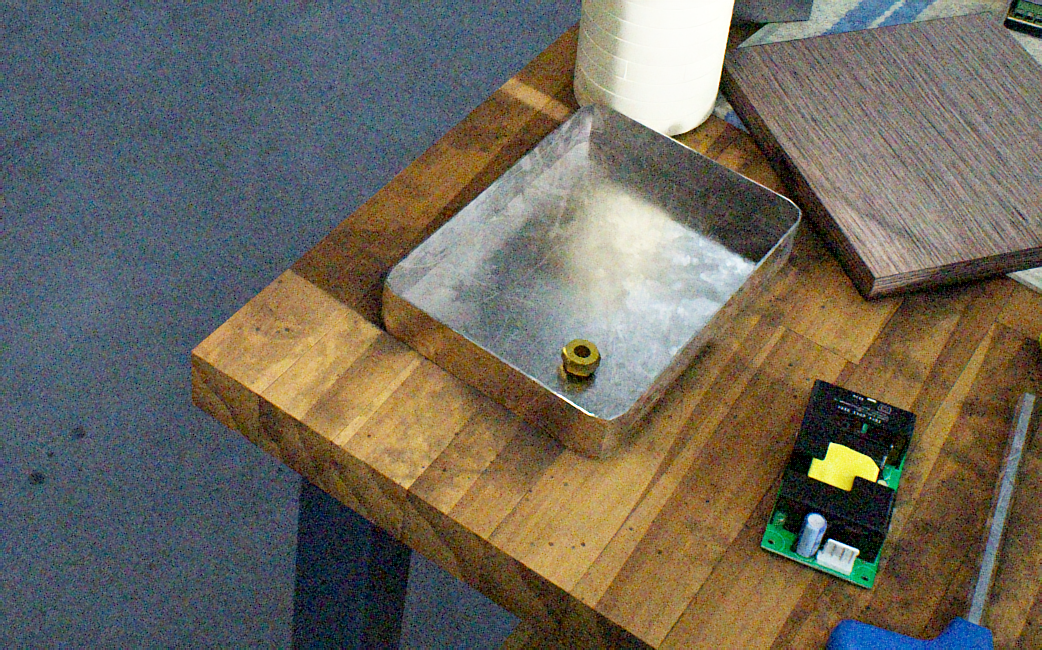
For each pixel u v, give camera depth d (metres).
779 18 1.045
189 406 1.878
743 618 0.710
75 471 1.795
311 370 0.799
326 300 0.836
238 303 2.007
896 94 0.969
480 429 0.779
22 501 1.760
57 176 2.156
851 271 0.872
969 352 0.843
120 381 1.898
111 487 1.783
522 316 0.835
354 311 0.831
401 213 0.890
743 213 0.902
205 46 2.394
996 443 0.798
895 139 0.938
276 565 1.723
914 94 0.971
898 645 0.685
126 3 2.459
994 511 0.750
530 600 0.734
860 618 0.715
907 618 0.717
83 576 1.695
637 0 0.894
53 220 2.092
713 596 0.718
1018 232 0.885
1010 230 0.886
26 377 1.891
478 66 2.408
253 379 0.792
